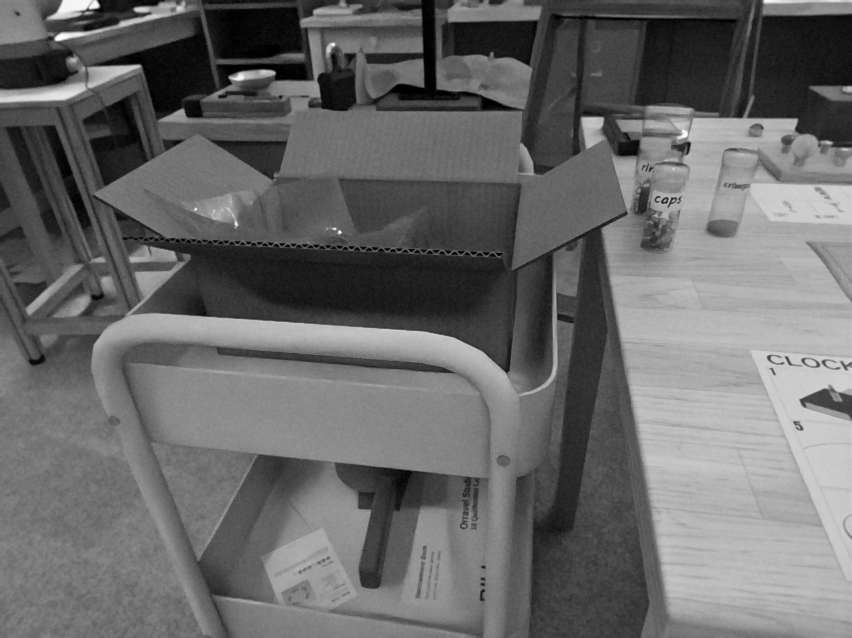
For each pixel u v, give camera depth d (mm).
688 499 258
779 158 593
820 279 411
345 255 401
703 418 300
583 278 842
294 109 885
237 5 2551
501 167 603
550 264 538
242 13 2812
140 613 1030
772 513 250
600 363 917
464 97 823
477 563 662
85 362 1665
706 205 526
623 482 1233
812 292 397
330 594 638
